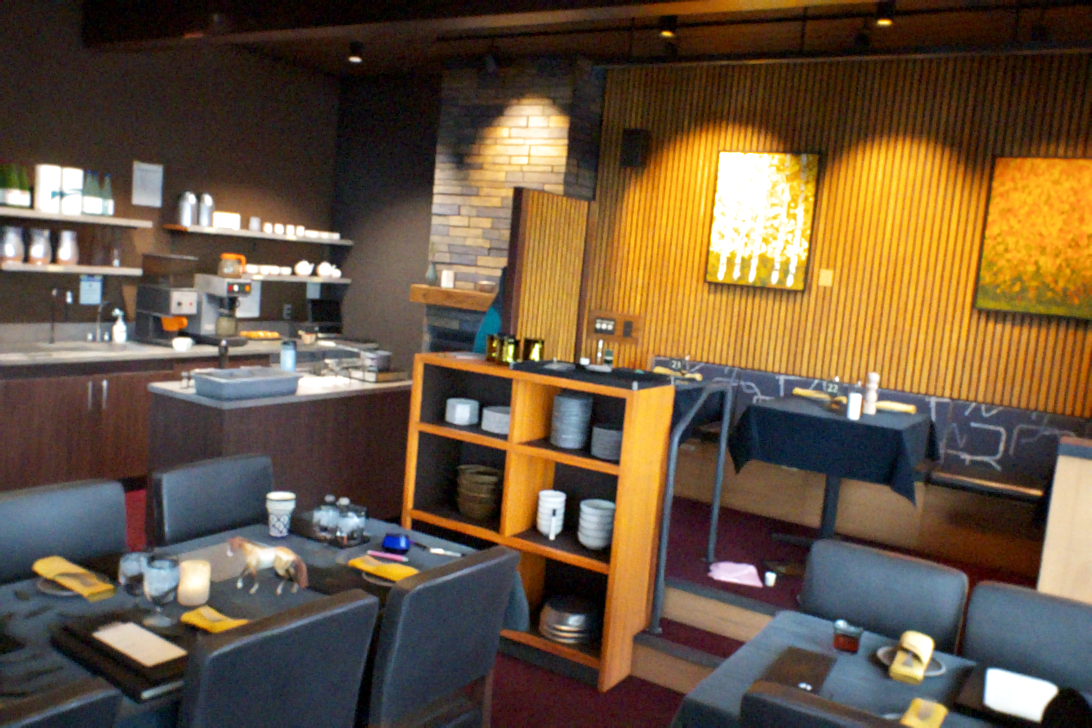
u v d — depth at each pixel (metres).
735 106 5.954
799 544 4.822
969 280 5.260
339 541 2.952
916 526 4.958
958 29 4.722
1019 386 5.151
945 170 5.301
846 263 5.616
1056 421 5.014
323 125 7.666
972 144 5.220
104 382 5.591
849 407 4.405
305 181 7.583
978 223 5.223
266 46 6.771
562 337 4.857
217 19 5.190
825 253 5.680
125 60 6.128
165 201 6.520
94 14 5.788
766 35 5.182
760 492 5.408
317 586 2.552
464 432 4.073
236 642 1.787
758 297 5.916
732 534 4.953
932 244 5.356
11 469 5.226
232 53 6.823
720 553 4.593
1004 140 5.147
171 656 1.988
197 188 6.727
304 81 7.433
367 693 2.439
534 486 4.116
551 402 4.143
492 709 3.519
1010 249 5.105
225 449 4.481
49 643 2.093
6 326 5.694
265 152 7.200
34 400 5.284
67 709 1.501
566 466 4.214
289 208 7.479
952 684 2.326
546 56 6.189
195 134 6.652
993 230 5.145
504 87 6.388
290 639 1.900
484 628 2.484
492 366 3.992
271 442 4.723
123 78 6.133
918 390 5.445
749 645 2.454
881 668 2.384
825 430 4.368
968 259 5.268
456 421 4.259
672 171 6.205
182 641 2.166
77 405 5.508
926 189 5.359
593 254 6.536
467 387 4.491
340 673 2.076
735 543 4.790
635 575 3.851
